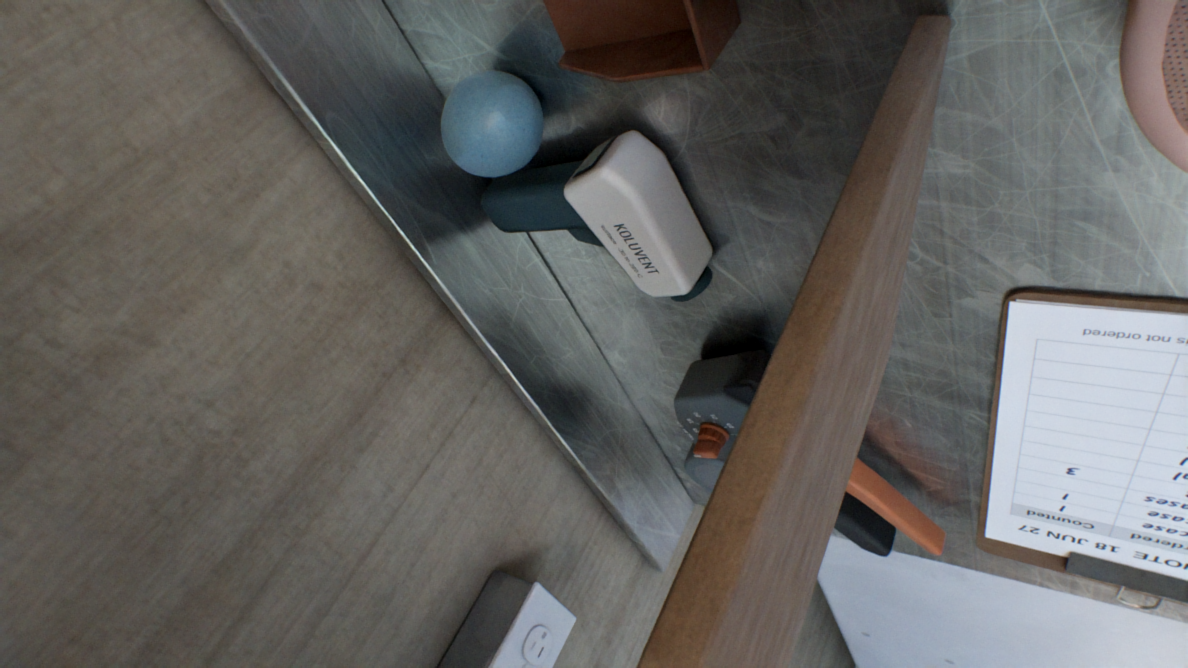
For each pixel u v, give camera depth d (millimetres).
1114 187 302
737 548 158
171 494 358
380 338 452
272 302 392
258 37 355
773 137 362
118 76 323
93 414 327
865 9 291
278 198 389
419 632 503
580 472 628
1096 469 441
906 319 420
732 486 167
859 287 219
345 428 438
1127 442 410
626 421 665
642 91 377
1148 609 532
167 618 363
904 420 499
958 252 365
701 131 380
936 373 445
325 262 416
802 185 377
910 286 398
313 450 421
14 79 294
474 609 539
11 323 300
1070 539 512
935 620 871
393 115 424
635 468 686
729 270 459
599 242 455
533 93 393
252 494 393
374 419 455
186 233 352
